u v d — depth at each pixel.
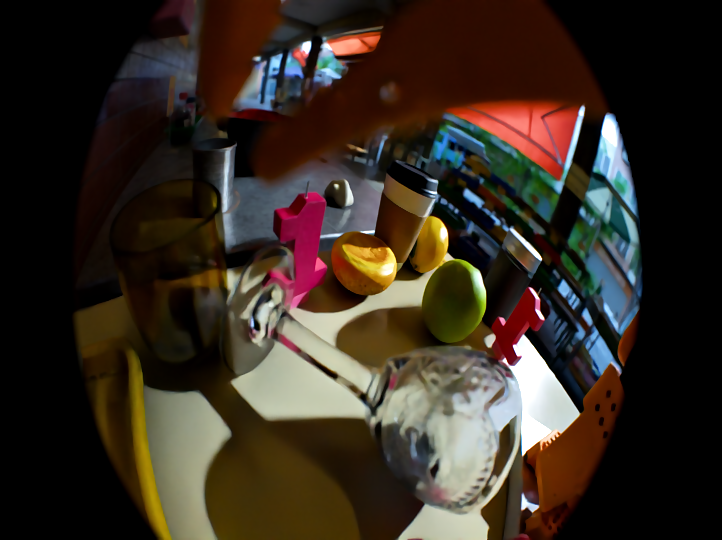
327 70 11.303
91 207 0.111
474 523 0.084
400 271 0.279
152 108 0.324
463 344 0.215
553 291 1.504
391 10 2.968
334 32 5.051
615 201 1.442
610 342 0.767
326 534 0.075
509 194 2.080
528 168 9.555
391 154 4.171
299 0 3.540
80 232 0.086
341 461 0.108
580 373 1.168
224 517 0.061
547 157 2.828
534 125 2.681
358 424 0.128
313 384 0.139
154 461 0.057
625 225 1.315
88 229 0.107
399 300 0.235
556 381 0.212
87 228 0.104
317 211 0.147
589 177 1.264
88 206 0.102
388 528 0.083
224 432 0.094
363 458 0.112
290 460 0.099
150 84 0.264
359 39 4.554
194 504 0.057
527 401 0.174
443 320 0.178
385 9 2.969
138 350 0.092
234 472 0.081
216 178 0.211
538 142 2.888
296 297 0.177
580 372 1.181
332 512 0.085
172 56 0.376
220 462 0.081
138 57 0.149
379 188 3.336
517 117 2.981
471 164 2.453
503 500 0.094
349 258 0.193
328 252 0.257
